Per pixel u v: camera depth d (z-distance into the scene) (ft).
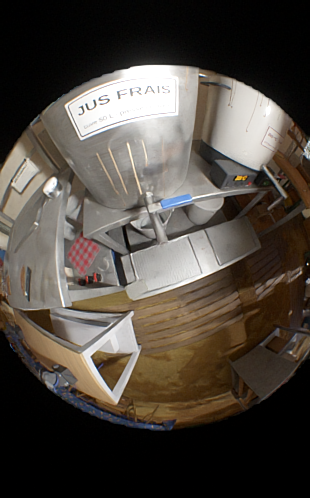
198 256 2.022
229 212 3.653
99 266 1.841
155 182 0.797
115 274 1.805
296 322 2.019
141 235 3.015
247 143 0.587
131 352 2.155
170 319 2.869
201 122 1.267
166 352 2.538
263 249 3.273
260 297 2.820
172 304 2.967
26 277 0.542
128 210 1.051
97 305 2.965
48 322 2.593
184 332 2.740
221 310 2.841
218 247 1.981
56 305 0.516
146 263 1.948
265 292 2.844
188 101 0.242
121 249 1.856
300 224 3.522
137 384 2.018
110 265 1.842
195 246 2.070
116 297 3.041
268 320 2.507
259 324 2.529
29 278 0.550
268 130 0.273
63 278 0.631
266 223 2.752
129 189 0.781
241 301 2.859
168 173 0.774
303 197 0.724
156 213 0.814
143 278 1.942
